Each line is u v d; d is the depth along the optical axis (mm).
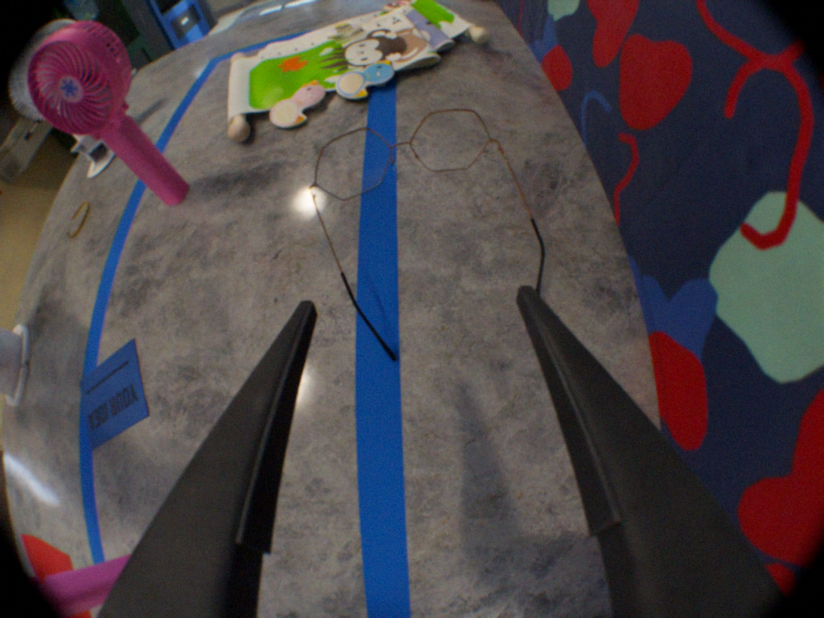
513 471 183
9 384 182
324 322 220
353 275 230
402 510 178
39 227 1184
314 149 276
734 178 105
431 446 191
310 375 208
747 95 76
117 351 216
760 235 95
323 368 209
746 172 95
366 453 190
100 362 215
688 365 159
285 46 345
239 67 317
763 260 95
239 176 272
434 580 160
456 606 153
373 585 160
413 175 259
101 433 191
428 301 222
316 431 196
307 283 230
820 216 55
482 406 198
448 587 158
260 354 214
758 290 100
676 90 128
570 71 255
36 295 250
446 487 182
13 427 185
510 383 201
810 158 52
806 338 69
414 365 208
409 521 175
